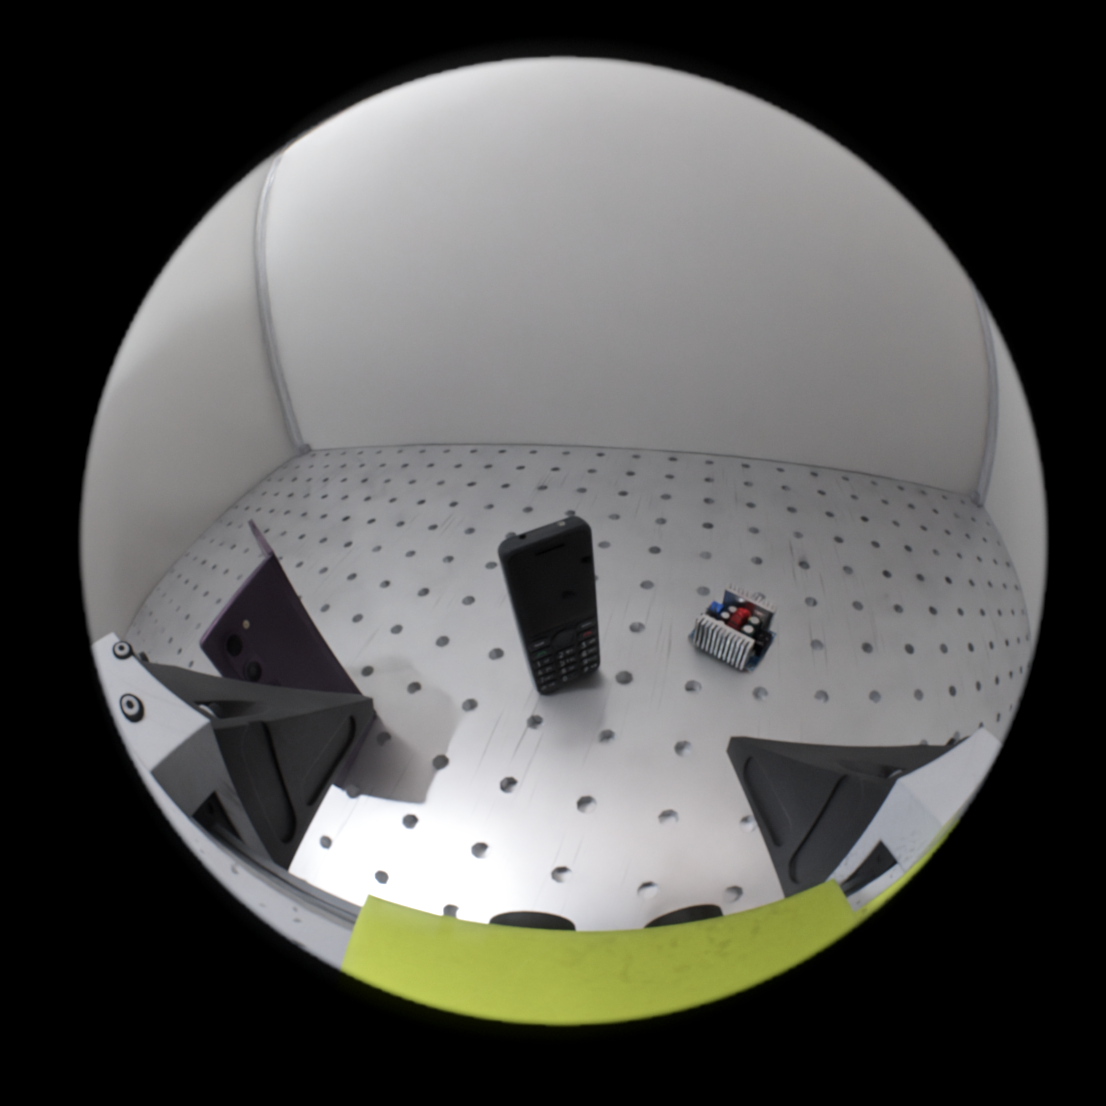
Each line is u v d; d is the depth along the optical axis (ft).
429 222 1.522
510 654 1.084
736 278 1.368
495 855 0.650
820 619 1.035
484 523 1.600
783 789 0.224
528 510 1.671
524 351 1.853
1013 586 0.840
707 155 1.017
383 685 1.020
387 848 0.647
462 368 1.991
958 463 1.356
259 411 2.245
